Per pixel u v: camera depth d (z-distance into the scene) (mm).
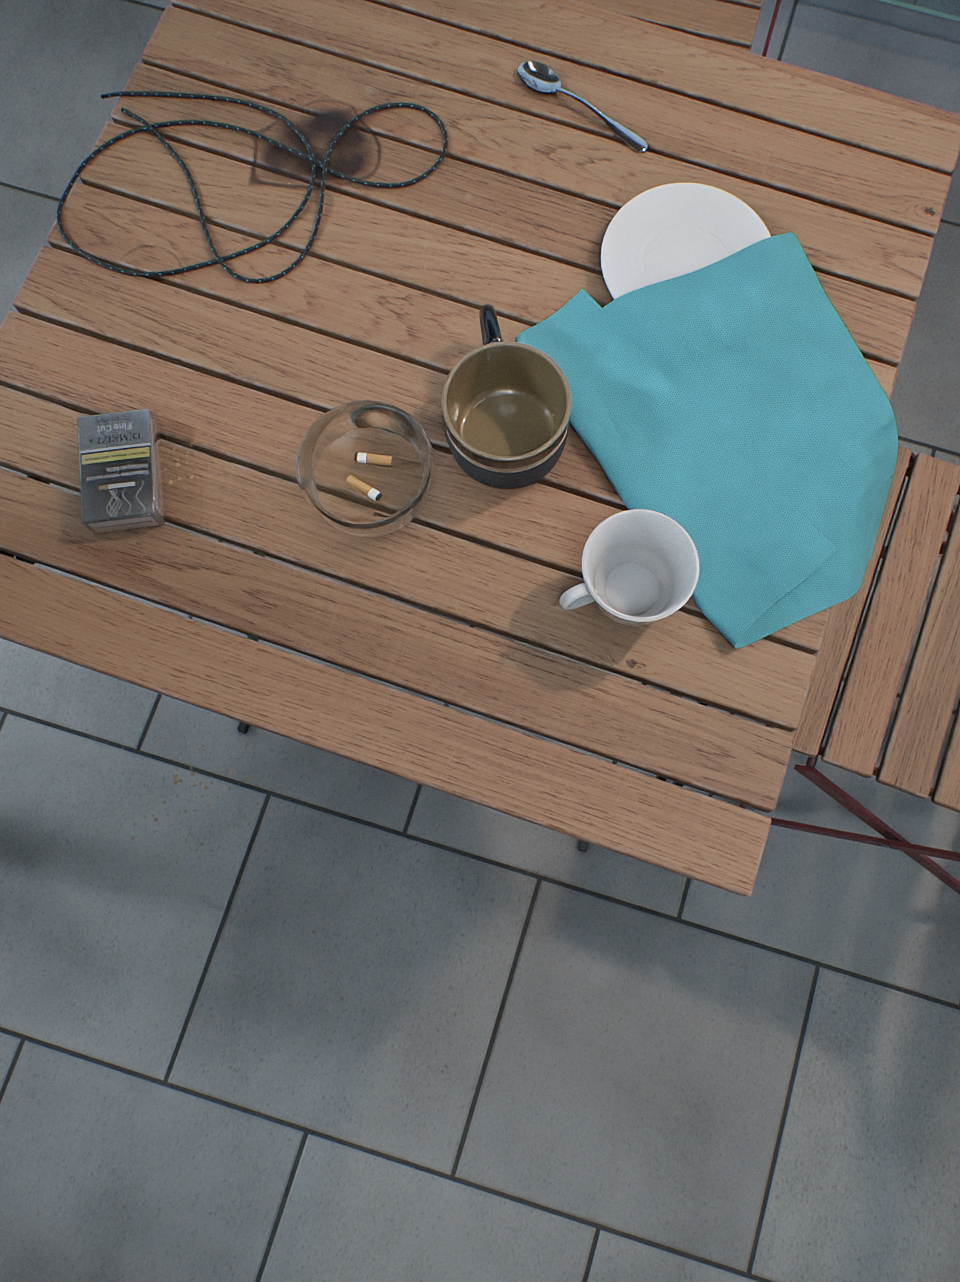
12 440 832
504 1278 1354
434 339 860
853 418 845
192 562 810
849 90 926
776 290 857
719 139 911
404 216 887
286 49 926
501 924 1460
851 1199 1383
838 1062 1424
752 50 1820
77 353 851
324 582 808
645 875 1480
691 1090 1412
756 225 873
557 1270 1357
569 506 827
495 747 779
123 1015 1423
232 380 856
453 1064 1415
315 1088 1405
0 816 1484
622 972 1448
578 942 1456
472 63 926
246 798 1496
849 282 880
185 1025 1421
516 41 934
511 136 908
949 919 1472
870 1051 1428
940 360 1682
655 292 851
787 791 1512
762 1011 1438
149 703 1526
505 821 1494
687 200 880
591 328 858
